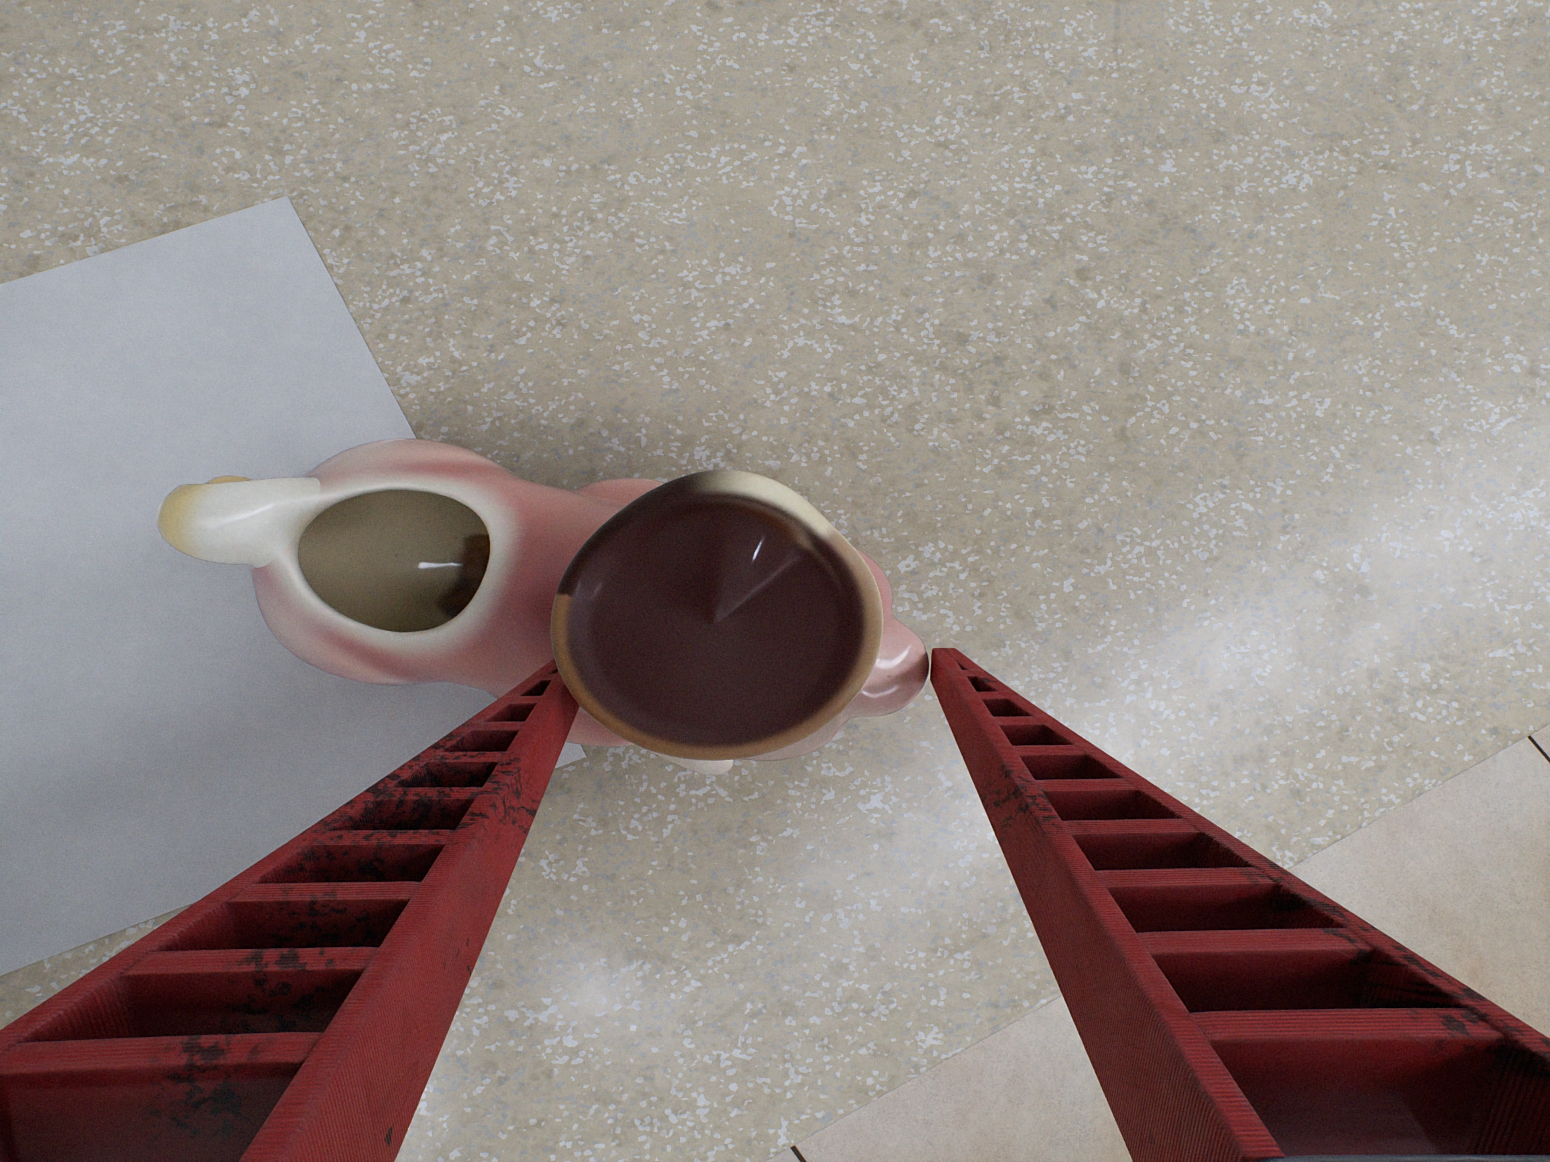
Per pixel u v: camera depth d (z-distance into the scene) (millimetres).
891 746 250
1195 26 280
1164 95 277
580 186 267
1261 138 276
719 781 247
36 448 252
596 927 241
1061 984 92
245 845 241
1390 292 271
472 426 257
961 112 274
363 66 270
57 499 250
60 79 266
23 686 244
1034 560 258
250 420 255
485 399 258
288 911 85
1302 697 255
